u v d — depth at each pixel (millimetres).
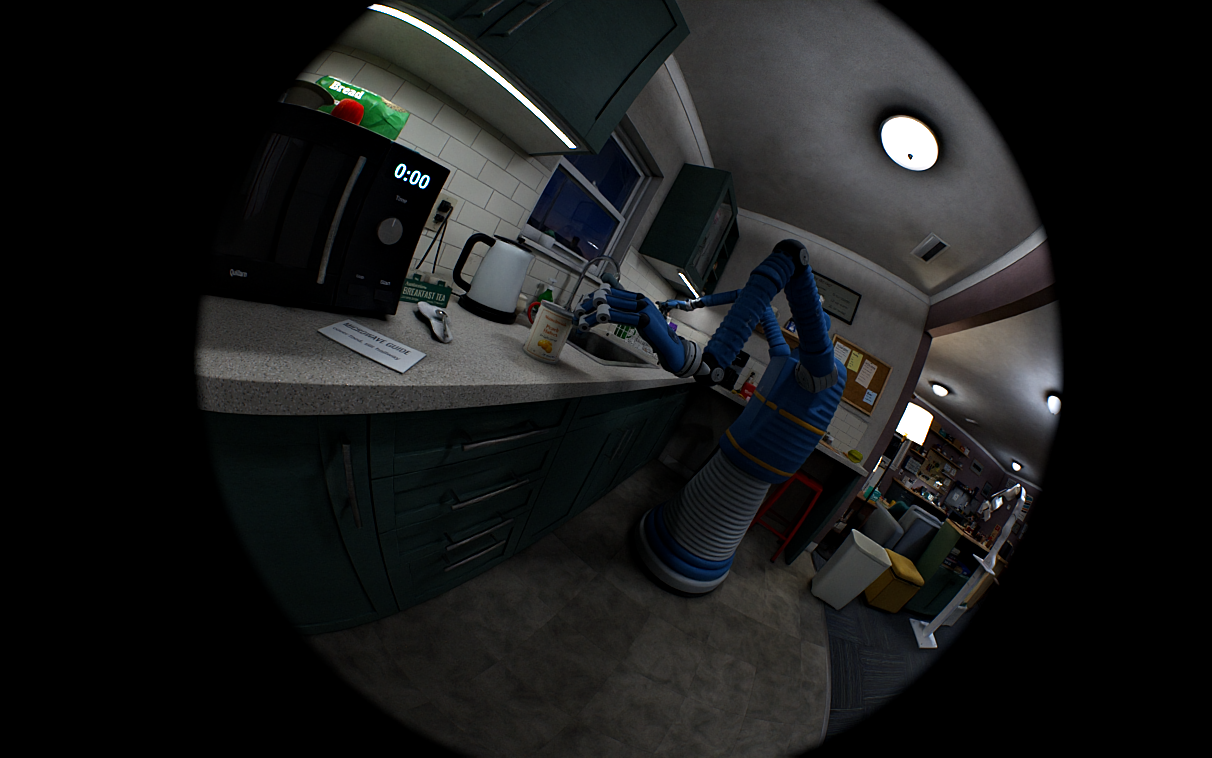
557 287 1173
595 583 902
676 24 436
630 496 1645
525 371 456
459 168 573
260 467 88
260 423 93
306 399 133
